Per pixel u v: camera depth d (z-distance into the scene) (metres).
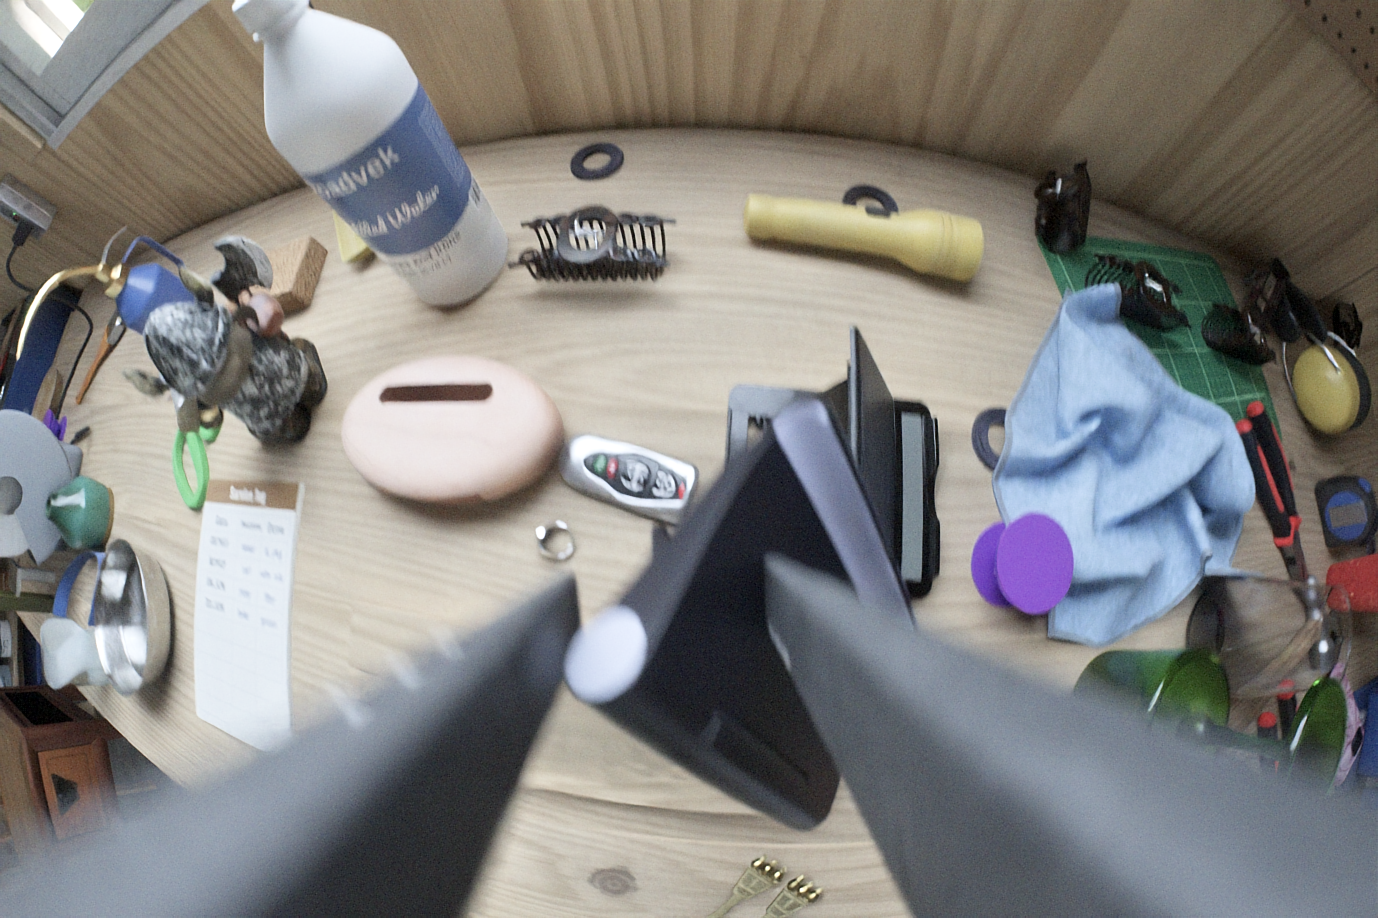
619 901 0.216
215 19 0.159
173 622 0.267
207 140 0.273
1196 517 0.214
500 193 0.335
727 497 0.095
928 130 0.314
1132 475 0.246
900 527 0.253
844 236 0.280
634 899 0.217
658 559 0.091
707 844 0.224
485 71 0.285
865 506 0.111
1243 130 0.175
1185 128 0.208
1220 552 0.235
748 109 0.326
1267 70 0.116
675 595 0.080
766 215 0.283
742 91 0.308
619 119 0.343
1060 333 0.266
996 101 0.266
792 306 0.296
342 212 0.200
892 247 0.278
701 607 0.085
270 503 0.280
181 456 0.300
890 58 0.256
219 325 0.195
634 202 0.323
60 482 0.252
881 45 0.247
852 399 0.189
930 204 0.313
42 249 0.296
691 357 0.291
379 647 0.240
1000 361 0.281
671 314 0.298
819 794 0.114
